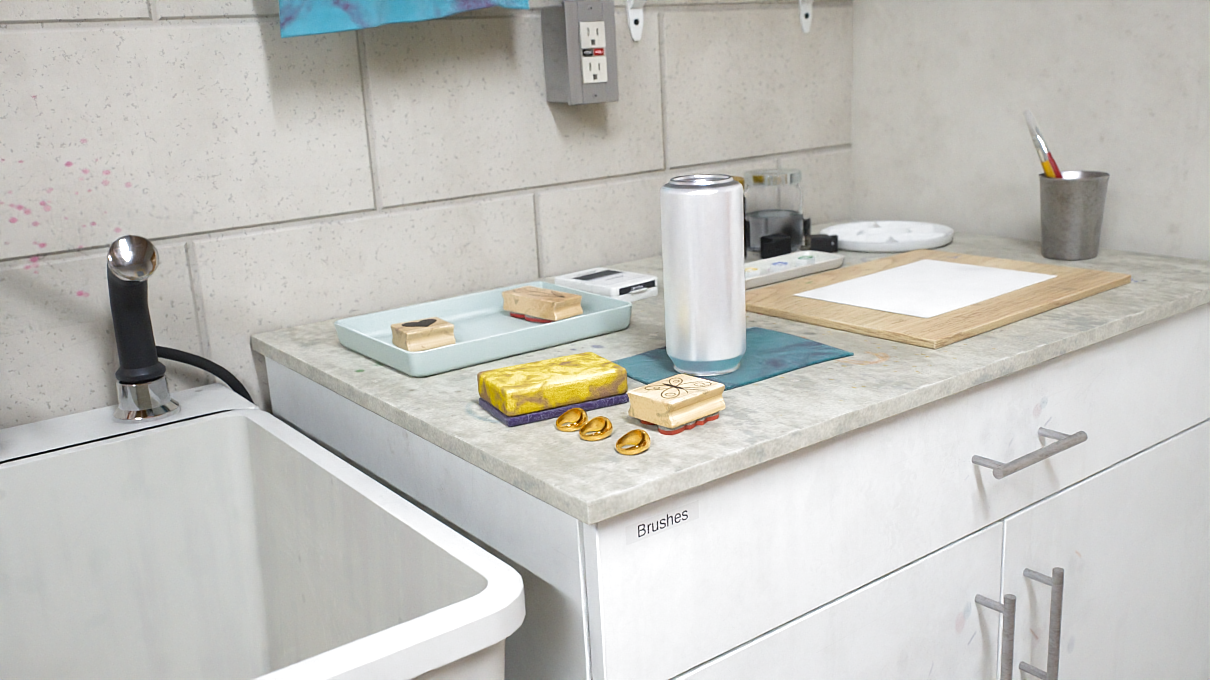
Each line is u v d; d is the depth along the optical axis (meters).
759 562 0.778
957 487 0.911
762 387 0.857
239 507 1.007
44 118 0.976
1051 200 1.250
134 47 1.010
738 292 0.872
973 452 0.916
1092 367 1.009
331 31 1.036
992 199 1.448
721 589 0.760
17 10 0.949
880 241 1.399
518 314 1.111
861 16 1.560
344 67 1.134
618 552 0.696
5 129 0.960
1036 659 1.042
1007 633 0.935
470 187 1.247
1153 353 1.074
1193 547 1.208
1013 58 1.384
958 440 0.900
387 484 0.934
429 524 0.735
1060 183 1.235
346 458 1.000
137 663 0.971
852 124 1.612
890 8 1.518
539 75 1.276
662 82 1.386
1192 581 1.222
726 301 0.865
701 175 0.890
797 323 1.045
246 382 1.130
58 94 0.980
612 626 0.704
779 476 0.775
